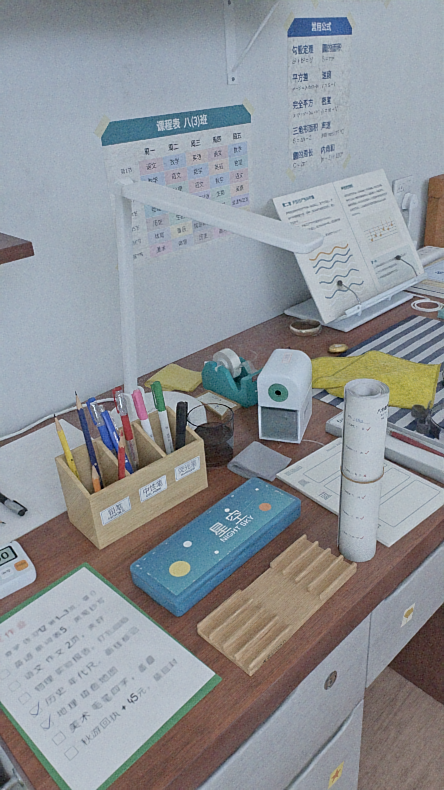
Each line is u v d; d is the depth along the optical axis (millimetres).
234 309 1250
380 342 1169
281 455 848
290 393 842
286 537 711
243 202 1172
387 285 1298
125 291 854
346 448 610
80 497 695
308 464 827
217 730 511
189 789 499
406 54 1380
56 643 598
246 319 1285
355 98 1306
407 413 934
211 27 1000
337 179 1349
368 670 720
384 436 597
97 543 710
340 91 1264
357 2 1218
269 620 600
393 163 1478
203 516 715
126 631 605
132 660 575
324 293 1183
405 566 682
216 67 1032
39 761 497
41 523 759
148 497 738
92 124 909
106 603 638
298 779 680
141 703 535
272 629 590
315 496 766
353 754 778
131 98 940
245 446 885
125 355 914
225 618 606
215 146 1082
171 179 1038
